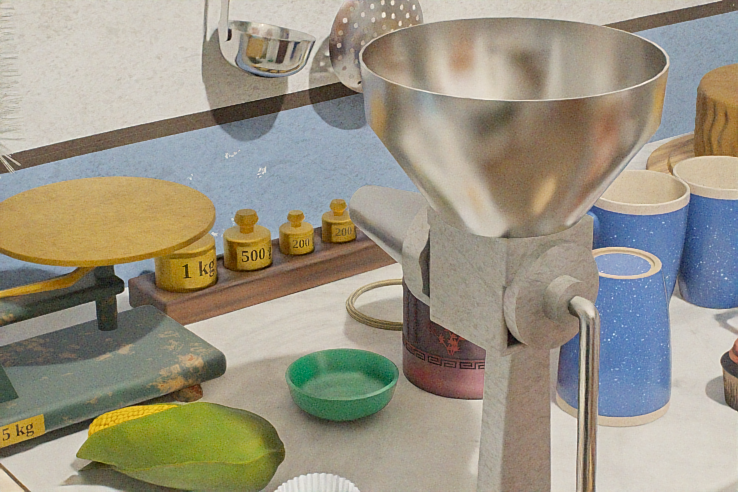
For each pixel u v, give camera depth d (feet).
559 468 3.795
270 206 5.034
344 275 4.822
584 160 2.924
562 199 3.018
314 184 5.112
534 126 2.866
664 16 5.838
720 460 3.821
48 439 3.940
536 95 3.396
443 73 3.390
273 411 4.066
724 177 4.698
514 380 3.282
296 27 4.887
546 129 2.870
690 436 3.930
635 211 4.330
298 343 4.427
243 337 4.465
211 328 4.520
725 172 4.692
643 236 4.356
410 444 3.906
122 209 4.044
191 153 4.801
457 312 3.264
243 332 4.494
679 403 4.088
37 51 4.402
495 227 3.079
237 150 4.896
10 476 1.151
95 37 4.494
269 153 4.970
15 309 3.874
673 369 4.263
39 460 3.846
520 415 3.325
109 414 3.714
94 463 3.769
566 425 3.987
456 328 3.281
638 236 4.357
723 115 5.255
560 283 3.132
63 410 3.878
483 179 2.954
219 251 4.971
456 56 3.391
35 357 4.098
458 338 4.053
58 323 4.557
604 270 3.932
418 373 4.157
